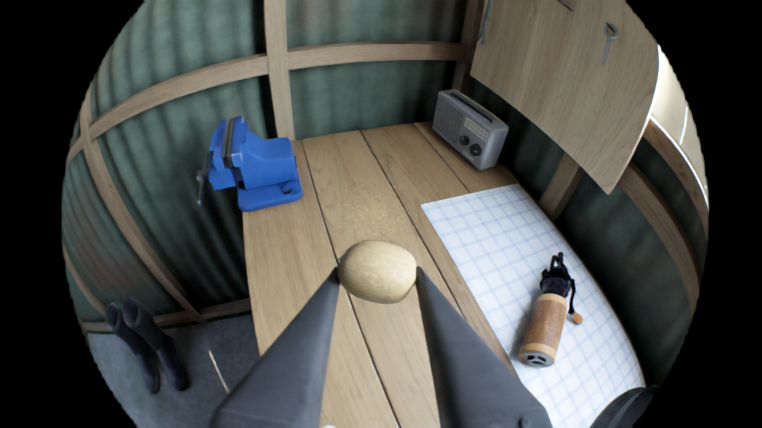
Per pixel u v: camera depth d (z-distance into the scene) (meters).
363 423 0.307
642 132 0.309
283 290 0.426
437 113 0.718
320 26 0.583
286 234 0.498
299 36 0.581
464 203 0.581
